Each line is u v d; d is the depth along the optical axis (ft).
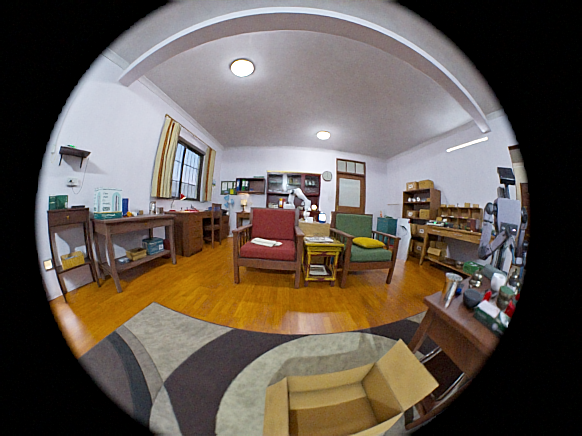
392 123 6.598
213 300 3.736
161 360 1.255
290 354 2.131
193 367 1.426
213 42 2.216
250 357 1.984
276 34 2.264
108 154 2.625
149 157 5.098
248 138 11.621
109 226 2.353
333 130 9.397
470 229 3.097
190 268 5.629
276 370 1.731
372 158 13.139
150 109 4.014
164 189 6.234
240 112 7.656
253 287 4.836
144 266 4.692
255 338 2.519
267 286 4.991
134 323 1.745
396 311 3.060
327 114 7.511
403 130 6.853
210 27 1.209
